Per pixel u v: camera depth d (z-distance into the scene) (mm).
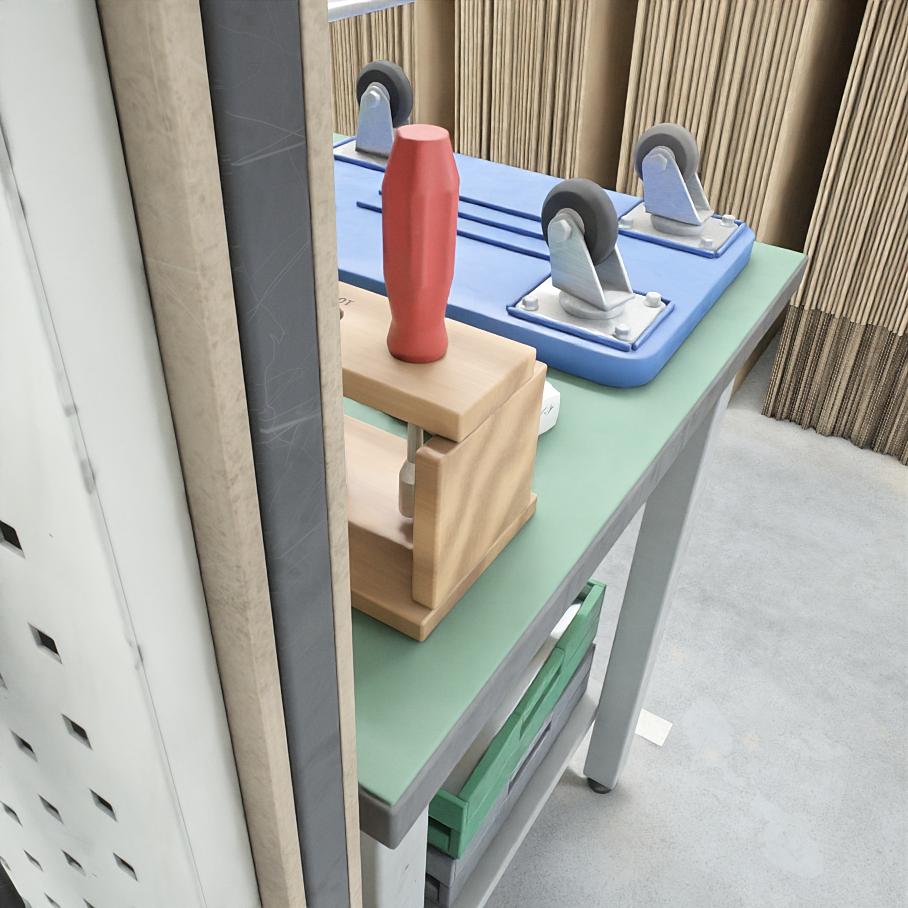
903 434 1993
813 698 1464
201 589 213
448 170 351
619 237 768
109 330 160
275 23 148
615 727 1200
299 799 273
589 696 1226
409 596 432
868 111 1696
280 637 227
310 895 310
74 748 260
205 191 150
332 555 236
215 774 251
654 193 766
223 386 173
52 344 151
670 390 620
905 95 1647
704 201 778
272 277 171
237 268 164
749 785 1328
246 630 215
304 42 158
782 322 2501
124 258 158
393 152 350
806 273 1905
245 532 197
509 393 407
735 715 1429
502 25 1979
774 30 1695
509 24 1963
